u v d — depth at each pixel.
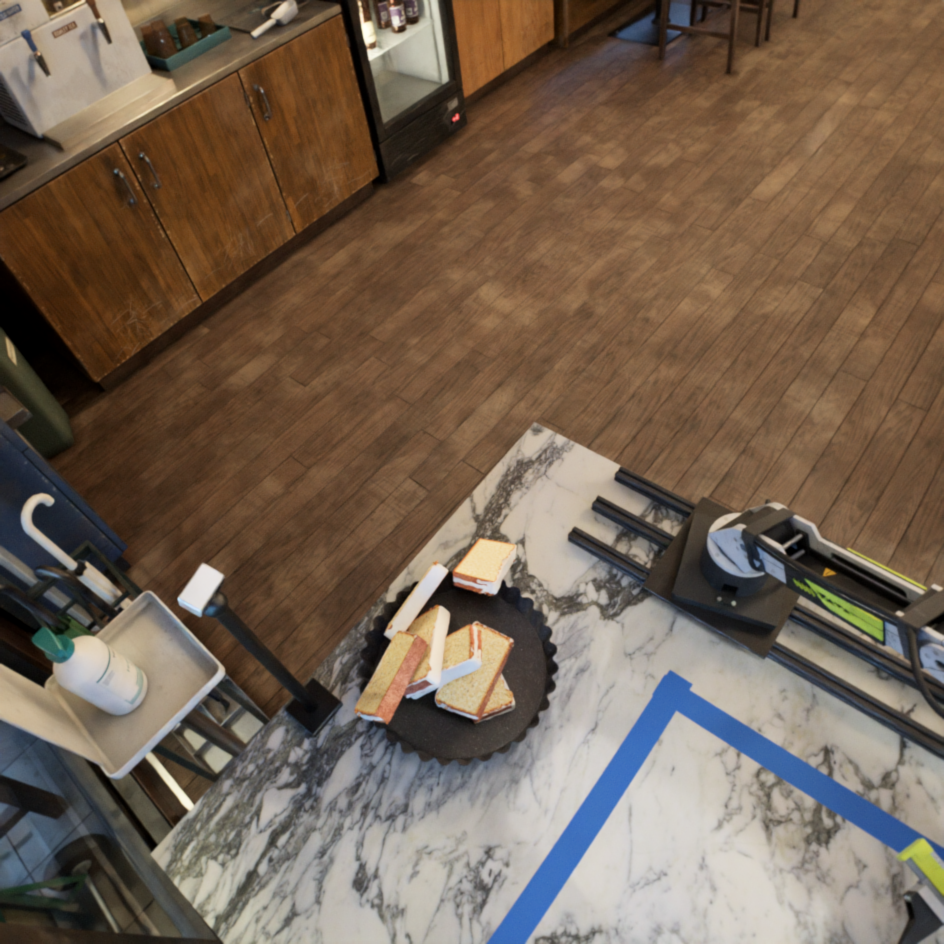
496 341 2.580
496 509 1.132
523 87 3.754
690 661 0.936
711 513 1.038
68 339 2.467
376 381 2.548
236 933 0.817
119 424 2.618
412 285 2.850
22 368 2.364
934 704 0.579
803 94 3.329
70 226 2.280
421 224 3.101
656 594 0.975
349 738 0.944
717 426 2.201
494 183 3.216
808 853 0.777
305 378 2.613
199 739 1.821
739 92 3.417
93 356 2.575
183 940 1.002
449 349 2.591
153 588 2.150
